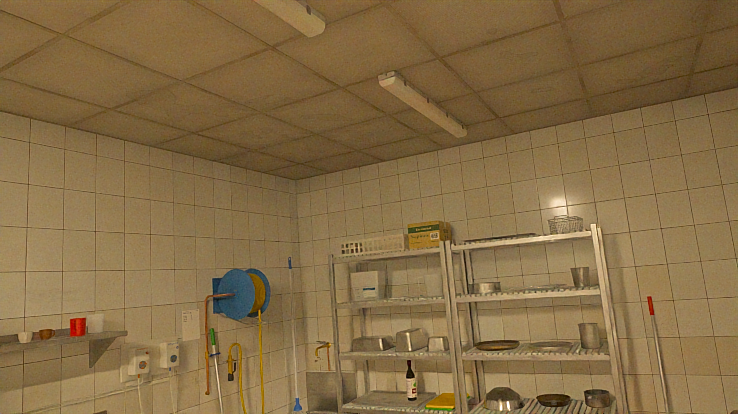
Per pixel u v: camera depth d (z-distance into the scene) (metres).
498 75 2.766
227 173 4.178
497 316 3.897
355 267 4.573
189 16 1.936
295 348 4.337
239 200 4.259
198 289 3.726
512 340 3.689
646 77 2.970
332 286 4.073
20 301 2.644
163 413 3.309
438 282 4.164
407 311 4.276
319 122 3.315
